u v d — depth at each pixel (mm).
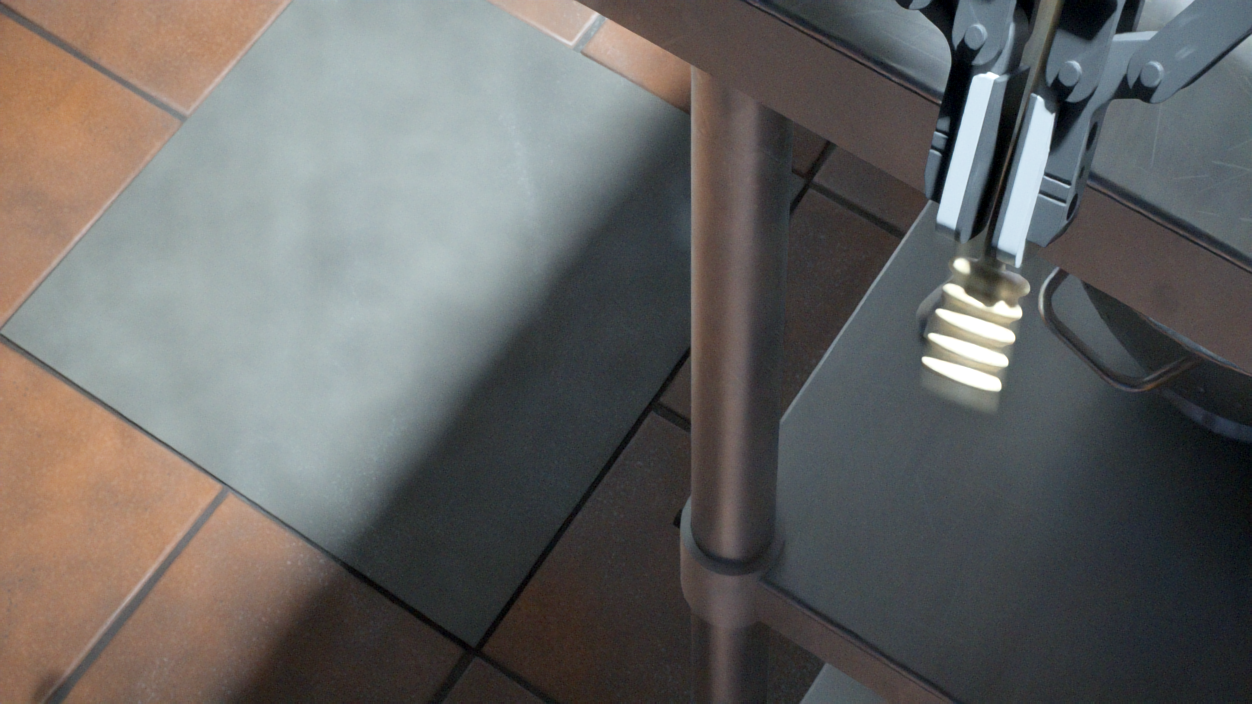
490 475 1694
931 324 1188
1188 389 1082
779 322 1006
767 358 1015
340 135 1849
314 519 1678
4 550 1669
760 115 899
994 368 604
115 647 1629
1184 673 1101
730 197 933
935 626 1115
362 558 1661
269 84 1876
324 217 1810
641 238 1796
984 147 587
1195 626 1113
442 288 1776
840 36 791
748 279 970
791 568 1131
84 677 1618
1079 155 580
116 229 1807
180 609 1644
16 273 1789
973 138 586
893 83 787
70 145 1849
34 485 1695
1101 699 1095
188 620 1640
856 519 1144
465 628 1633
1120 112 773
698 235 964
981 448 1163
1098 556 1132
